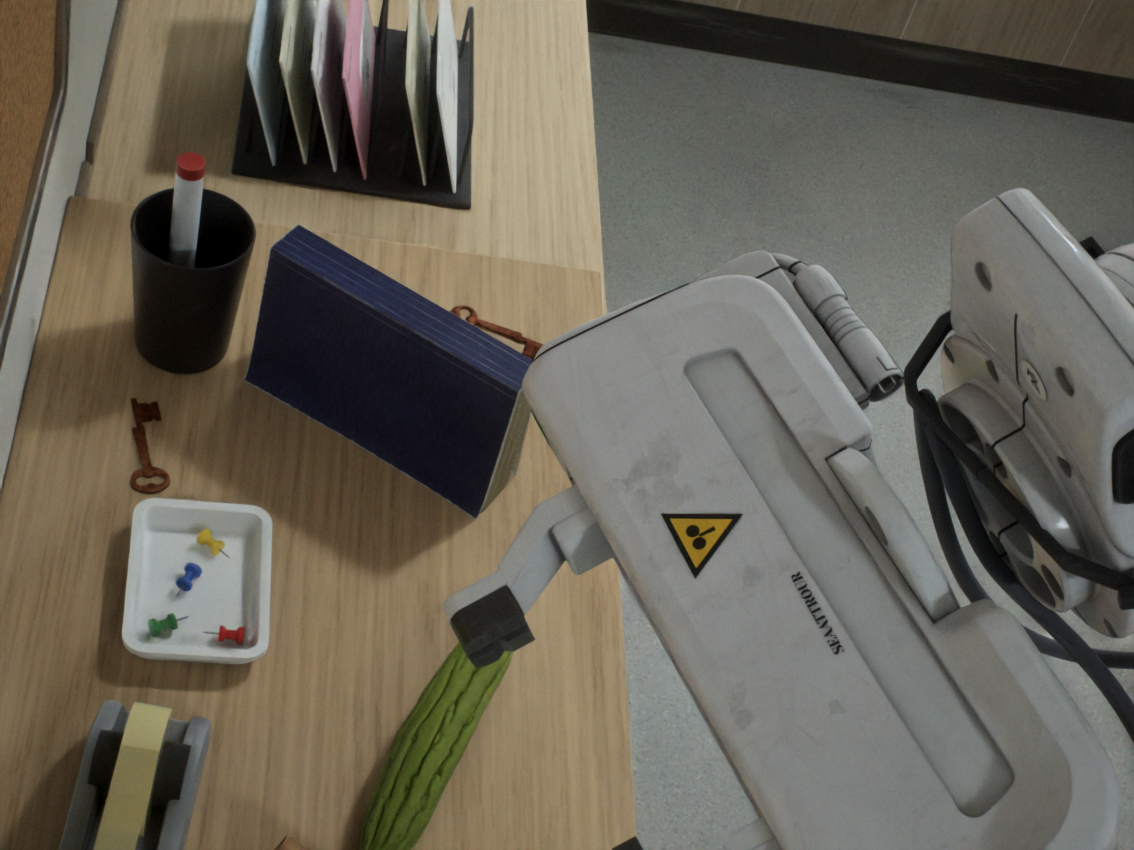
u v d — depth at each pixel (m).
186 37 1.578
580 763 1.064
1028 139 3.335
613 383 0.504
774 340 0.500
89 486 1.120
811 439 0.483
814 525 0.474
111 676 1.034
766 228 2.999
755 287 0.510
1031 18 3.274
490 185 1.535
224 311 1.163
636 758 2.256
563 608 1.137
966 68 3.345
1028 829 0.420
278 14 1.550
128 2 1.523
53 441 1.137
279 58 1.538
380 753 1.039
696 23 3.255
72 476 1.122
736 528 0.475
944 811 0.430
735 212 3.009
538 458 1.216
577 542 0.496
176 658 1.044
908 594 0.457
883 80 3.354
